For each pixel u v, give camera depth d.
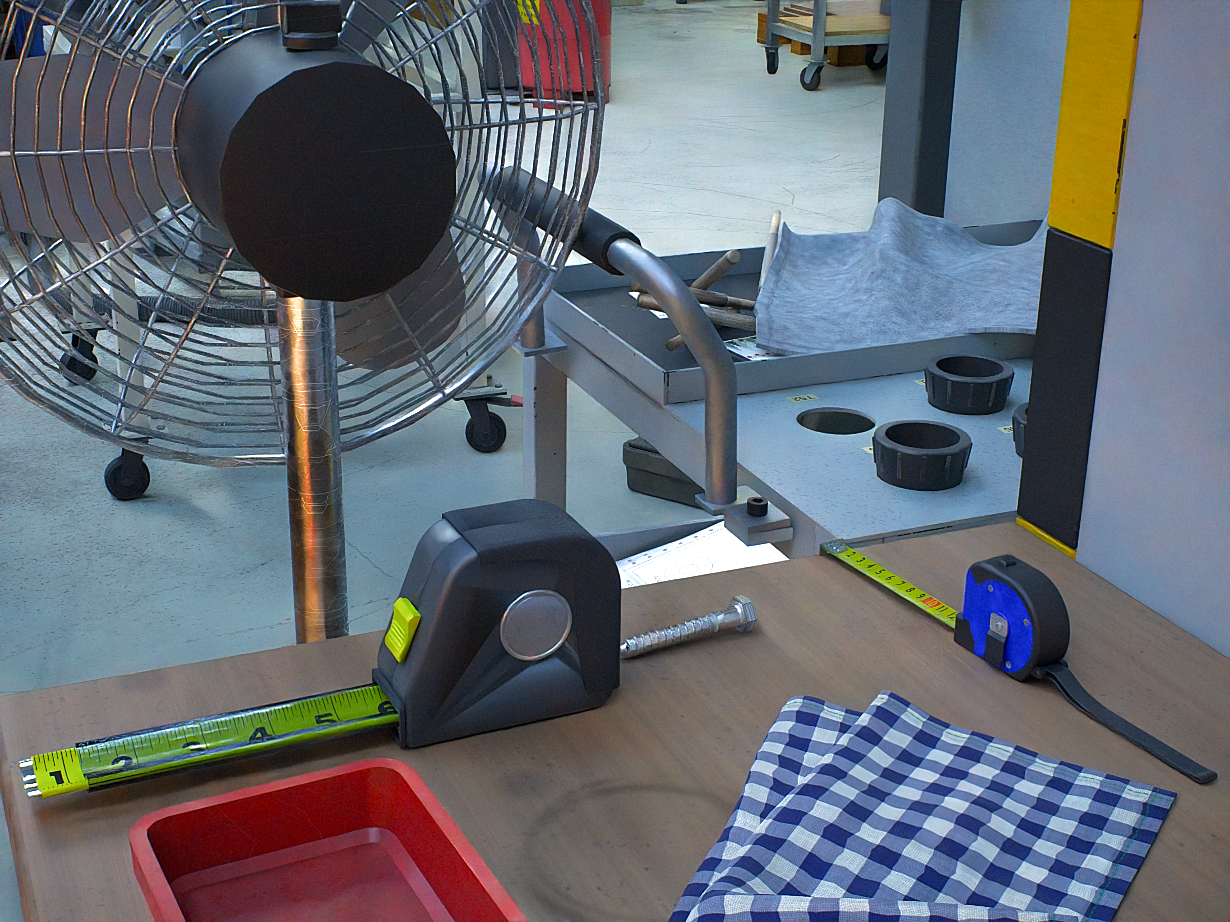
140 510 3.141
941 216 4.409
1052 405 0.851
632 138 6.370
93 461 3.357
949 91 4.292
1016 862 0.602
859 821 0.611
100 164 0.962
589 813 0.632
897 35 4.326
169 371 3.859
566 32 6.767
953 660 0.746
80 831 0.617
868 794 0.629
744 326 1.340
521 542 0.659
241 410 3.634
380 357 1.074
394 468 3.346
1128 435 0.805
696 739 0.682
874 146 6.297
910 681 0.728
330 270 0.869
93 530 3.056
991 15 3.959
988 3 3.964
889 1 7.797
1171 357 0.770
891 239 1.468
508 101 1.078
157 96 0.920
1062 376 0.840
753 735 0.685
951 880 0.589
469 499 3.210
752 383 1.241
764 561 2.500
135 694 0.708
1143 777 0.661
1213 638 0.769
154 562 2.938
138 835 0.566
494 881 0.546
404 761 0.664
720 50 8.403
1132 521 0.810
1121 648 0.758
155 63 1.002
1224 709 0.710
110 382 3.785
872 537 1.017
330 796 0.602
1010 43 3.908
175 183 0.979
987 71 4.001
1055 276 0.835
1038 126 3.853
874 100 7.182
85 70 0.952
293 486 0.991
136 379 3.104
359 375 3.853
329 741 0.676
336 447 0.989
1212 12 0.720
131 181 0.970
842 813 0.613
